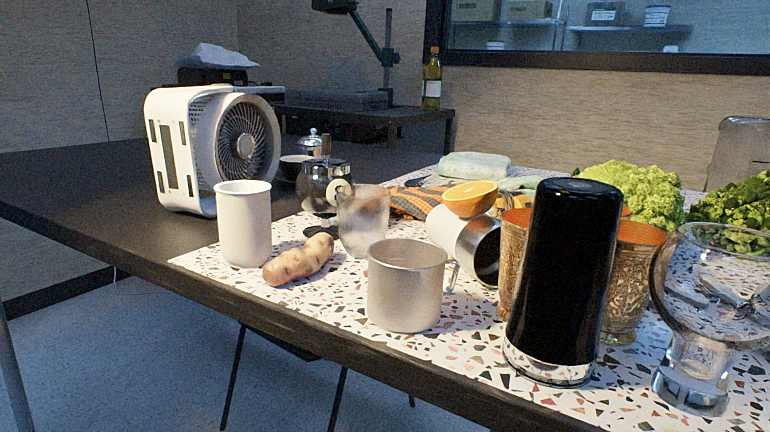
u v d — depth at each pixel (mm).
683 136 1790
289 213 873
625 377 433
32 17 1938
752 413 392
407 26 2268
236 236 606
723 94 1692
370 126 2056
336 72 2555
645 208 656
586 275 379
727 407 398
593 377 431
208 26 2675
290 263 576
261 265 641
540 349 408
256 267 634
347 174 725
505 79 2087
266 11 2701
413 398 1636
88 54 2154
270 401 1659
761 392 420
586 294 385
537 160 2106
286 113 1957
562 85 1970
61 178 1054
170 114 747
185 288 615
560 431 377
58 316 2142
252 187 652
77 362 1825
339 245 725
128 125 2387
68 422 1524
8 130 1946
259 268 631
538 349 409
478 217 615
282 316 525
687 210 1006
